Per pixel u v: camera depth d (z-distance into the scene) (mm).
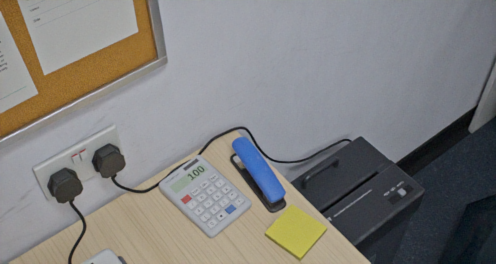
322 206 1356
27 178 920
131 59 888
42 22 752
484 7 1586
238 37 1028
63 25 774
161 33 884
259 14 1025
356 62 1338
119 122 972
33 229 1002
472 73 1830
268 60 1124
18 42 749
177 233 1017
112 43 845
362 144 1467
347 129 1522
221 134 1139
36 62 784
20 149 874
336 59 1276
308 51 1190
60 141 915
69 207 1025
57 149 922
